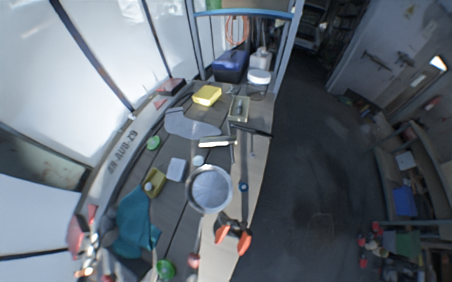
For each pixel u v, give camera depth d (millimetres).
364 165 939
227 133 311
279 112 1455
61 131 135
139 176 240
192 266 122
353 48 949
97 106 253
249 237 94
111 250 95
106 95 278
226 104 378
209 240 170
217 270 133
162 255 141
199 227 177
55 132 115
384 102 1161
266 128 319
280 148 1155
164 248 151
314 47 2712
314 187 896
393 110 1251
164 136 310
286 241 657
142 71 405
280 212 808
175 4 342
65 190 132
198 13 340
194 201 205
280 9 286
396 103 1162
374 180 795
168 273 114
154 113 351
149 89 492
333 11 2001
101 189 193
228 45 1244
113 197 198
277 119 1383
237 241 169
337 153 1080
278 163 1064
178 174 235
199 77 890
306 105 1562
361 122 1397
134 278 72
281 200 866
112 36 194
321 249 551
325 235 618
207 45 833
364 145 1113
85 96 196
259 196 901
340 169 962
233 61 615
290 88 1821
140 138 292
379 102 1251
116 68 275
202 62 615
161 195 218
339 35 1843
